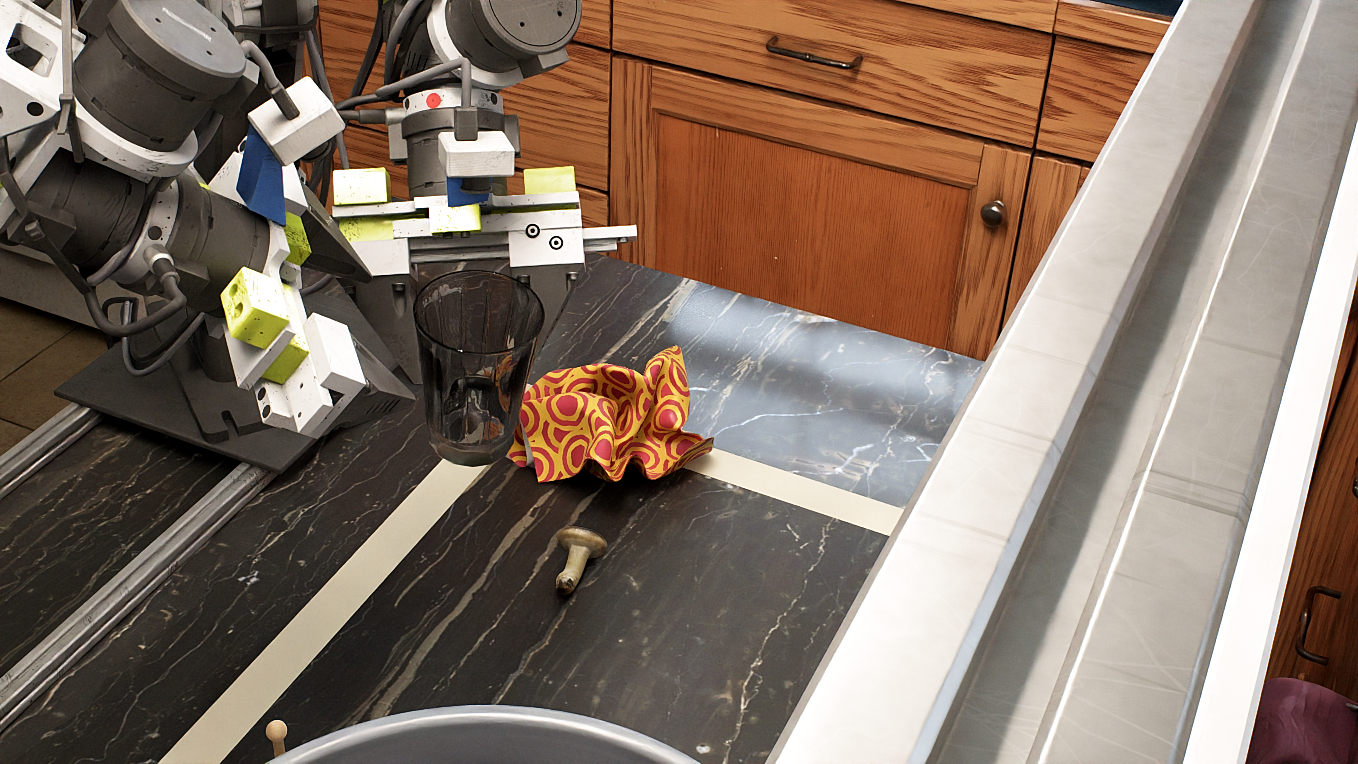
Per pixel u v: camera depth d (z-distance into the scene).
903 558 0.196
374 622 1.187
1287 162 0.284
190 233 0.759
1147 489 0.209
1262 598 0.193
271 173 0.780
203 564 1.230
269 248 0.792
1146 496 0.208
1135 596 0.192
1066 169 1.886
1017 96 1.865
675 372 1.349
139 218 0.750
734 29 1.975
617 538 1.273
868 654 0.183
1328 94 0.308
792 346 1.498
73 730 1.094
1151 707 0.178
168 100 0.701
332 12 2.225
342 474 1.323
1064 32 1.786
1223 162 0.303
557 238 0.930
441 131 0.924
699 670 1.161
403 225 0.927
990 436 0.217
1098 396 0.241
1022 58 1.838
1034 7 1.785
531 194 0.932
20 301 2.749
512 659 1.163
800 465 1.356
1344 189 0.277
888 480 1.345
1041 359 0.232
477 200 0.918
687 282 1.580
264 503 1.290
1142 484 0.210
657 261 2.224
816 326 1.527
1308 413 0.224
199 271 0.764
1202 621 0.189
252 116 0.787
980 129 1.906
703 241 2.173
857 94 1.950
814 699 0.177
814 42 1.938
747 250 2.151
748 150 2.068
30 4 0.729
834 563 1.259
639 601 1.216
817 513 1.307
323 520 1.276
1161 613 0.190
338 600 1.204
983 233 1.977
